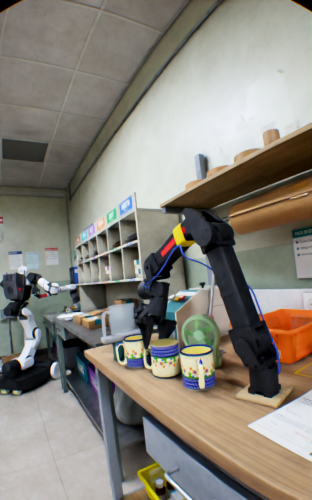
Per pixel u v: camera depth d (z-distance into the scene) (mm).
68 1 1282
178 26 1520
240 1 1069
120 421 1618
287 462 311
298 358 677
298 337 667
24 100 2174
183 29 1480
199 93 1416
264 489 286
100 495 1181
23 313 2837
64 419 2016
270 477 290
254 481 301
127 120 2254
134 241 1524
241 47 1123
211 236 567
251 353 499
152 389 612
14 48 1580
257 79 1074
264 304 1091
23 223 4159
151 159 1930
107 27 1553
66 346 3300
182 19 1477
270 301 1064
